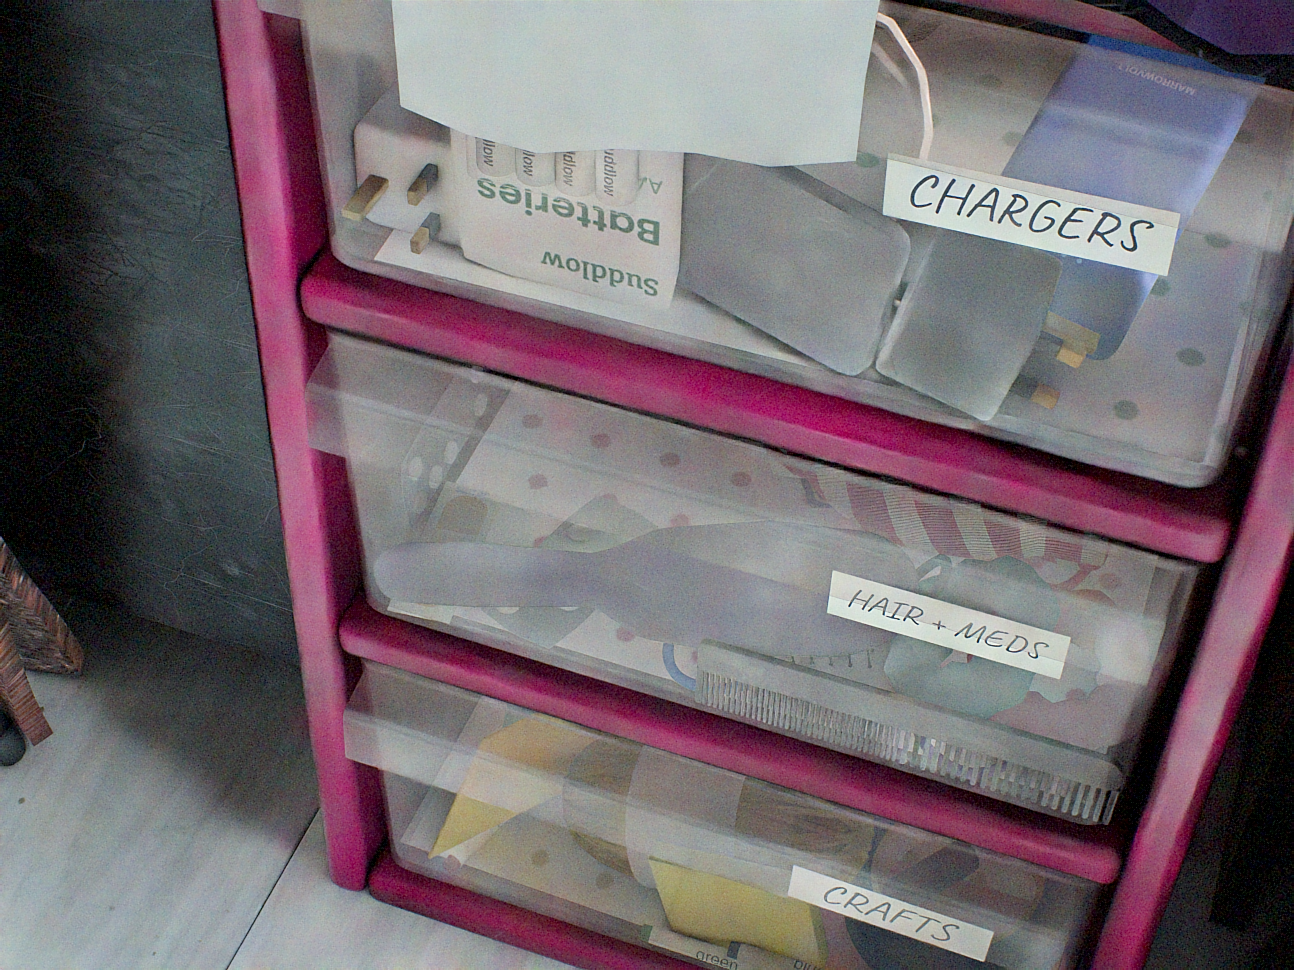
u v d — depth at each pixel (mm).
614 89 626
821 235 705
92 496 1041
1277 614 1188
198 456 991
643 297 765
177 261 904
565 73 629
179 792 1119
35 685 1165
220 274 901
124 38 828
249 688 1168
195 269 904
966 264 711
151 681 1170
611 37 614
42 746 1136
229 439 974
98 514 1050
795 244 715
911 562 874
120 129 862
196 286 911
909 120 771
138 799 1115
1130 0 559
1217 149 768
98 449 1014
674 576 884
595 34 616
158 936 1058
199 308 920
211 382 951
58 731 1144
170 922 1063
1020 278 713
